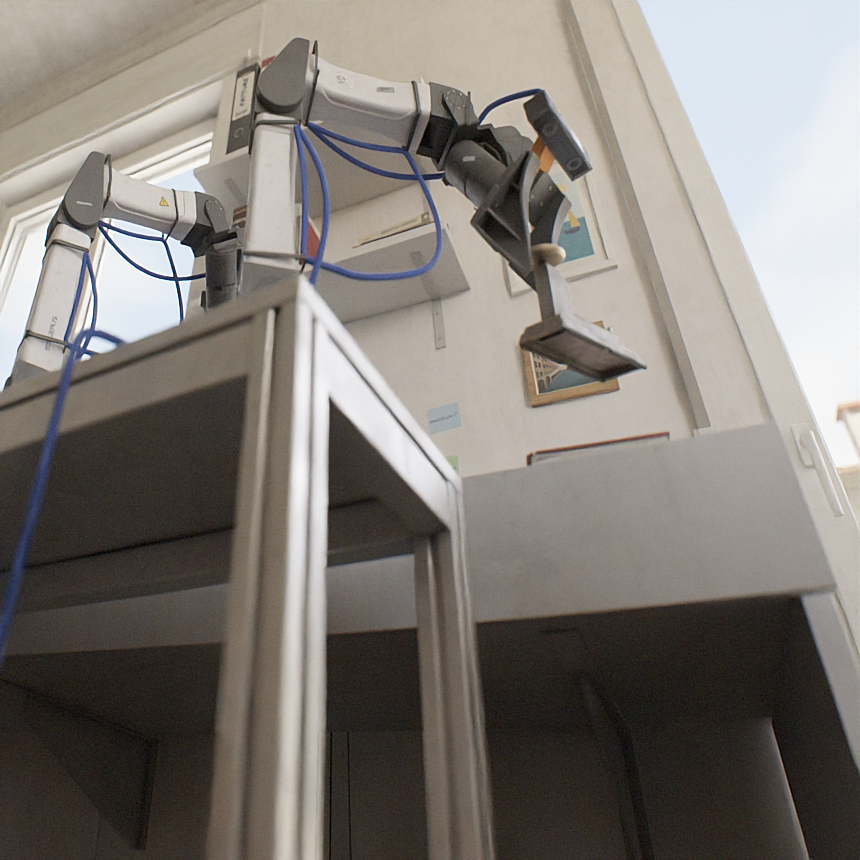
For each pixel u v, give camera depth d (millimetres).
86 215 1024
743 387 1252
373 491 554
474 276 1678
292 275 710
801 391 1295
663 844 977
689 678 837
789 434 1267
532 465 706
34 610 870
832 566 1132
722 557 584
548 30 2009
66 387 491
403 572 712
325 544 658
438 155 941
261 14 2855
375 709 1071
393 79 2239
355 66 2378
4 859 1454
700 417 1245
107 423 510
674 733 1039
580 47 1879
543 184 810
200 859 1271
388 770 1203
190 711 1196
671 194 1534
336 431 491
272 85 856
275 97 845
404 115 908
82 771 1257
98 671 1038
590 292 1505
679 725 1041
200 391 468
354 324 1780
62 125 3218
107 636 844
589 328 751
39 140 3253
